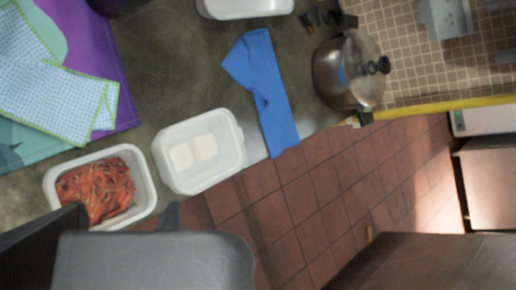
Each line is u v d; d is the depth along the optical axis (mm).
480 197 3473
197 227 1592
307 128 929
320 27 974
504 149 3223
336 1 1020
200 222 1604
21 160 478
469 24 876
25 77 457
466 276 1943
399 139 2863
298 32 912
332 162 2275
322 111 972
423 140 3153
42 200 501
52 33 508
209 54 724
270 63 840
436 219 3291
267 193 1893
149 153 630
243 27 787
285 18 880
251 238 1808
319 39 970
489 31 884
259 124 817
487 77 924
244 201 1785
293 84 896
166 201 652
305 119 924
